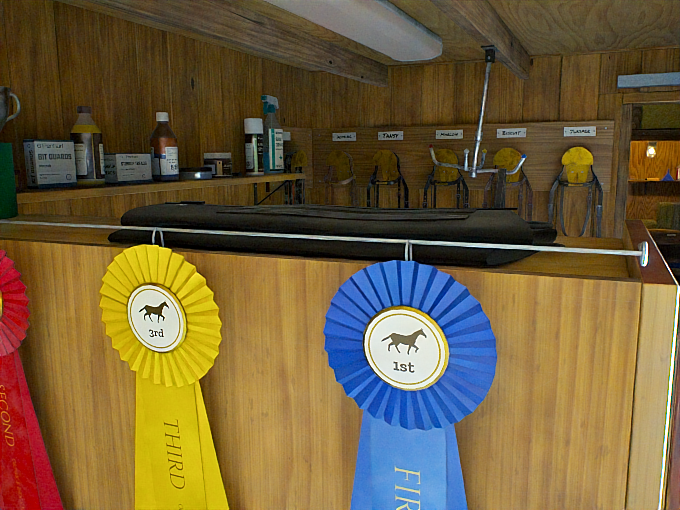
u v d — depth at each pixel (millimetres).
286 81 2570
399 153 2630
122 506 511
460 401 342
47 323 513
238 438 450
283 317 418
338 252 496
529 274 348
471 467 379
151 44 1802
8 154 896
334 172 2766
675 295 318
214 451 431
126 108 1723
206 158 1942
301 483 434
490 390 367
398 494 377
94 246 478
